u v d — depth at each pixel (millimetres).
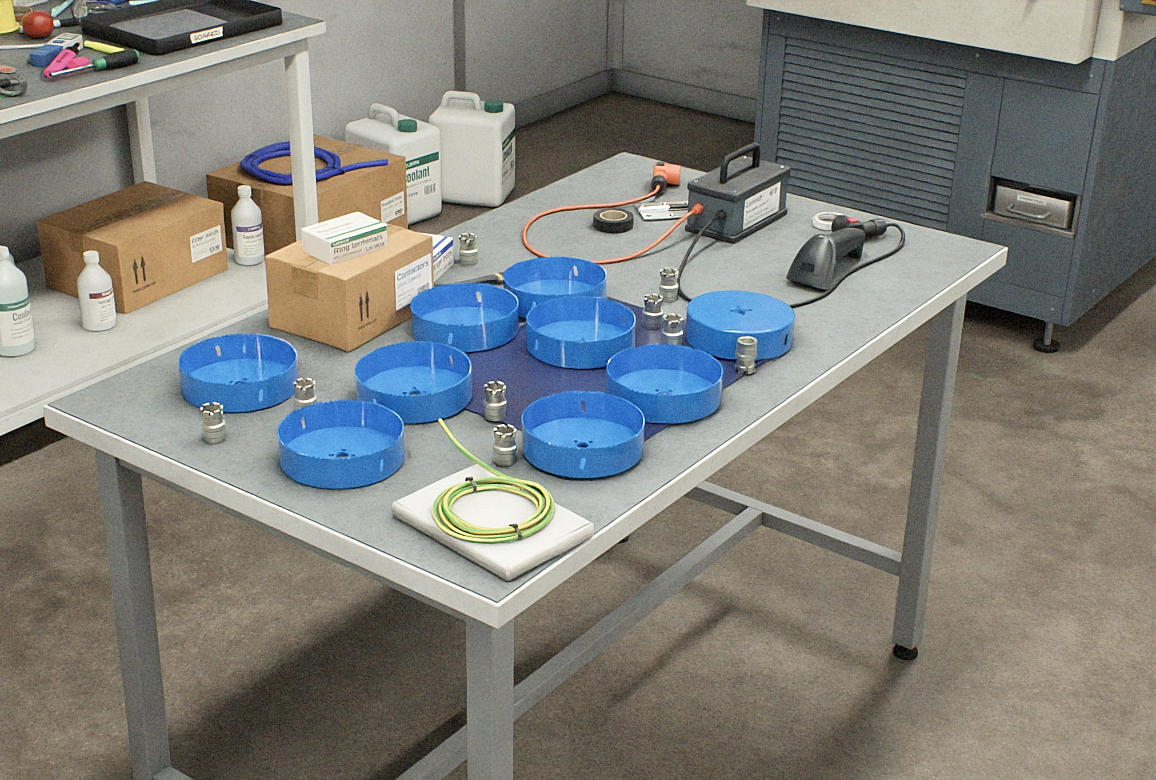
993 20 3878
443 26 5305
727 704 2968
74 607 3208
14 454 3719
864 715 2949
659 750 2856
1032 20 3825
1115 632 3184
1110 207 4123
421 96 5314
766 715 2943
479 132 4972
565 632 3151
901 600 3049
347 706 2950
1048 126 3989
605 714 2938
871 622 3196
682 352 2318
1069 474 3705
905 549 3004
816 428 3875
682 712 2947
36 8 3956
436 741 2869
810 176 4423
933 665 3081
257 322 2472
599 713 2941
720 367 2263
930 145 4185
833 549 3107
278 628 3152
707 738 2886
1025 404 3994
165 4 3932
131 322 3945
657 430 2190
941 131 4162
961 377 4116
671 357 2326
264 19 3843
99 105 3526
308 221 4116
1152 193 4370
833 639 3146
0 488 3590
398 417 2129
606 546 1994
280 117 4852
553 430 2174
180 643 3109
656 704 2965
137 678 2417
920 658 3099
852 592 3284
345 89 5032
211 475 2079
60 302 4036
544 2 5681
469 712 1999
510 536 1915
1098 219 4079
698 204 2775
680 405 2193
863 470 3706
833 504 3576
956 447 3805
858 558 3080
